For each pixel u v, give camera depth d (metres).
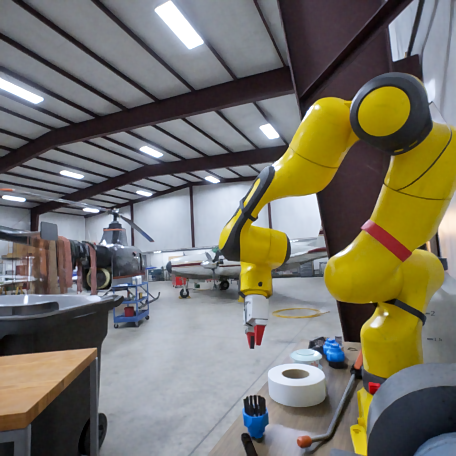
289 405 0.738
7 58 8.099
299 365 0.871
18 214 22.984
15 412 0.658
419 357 0.546
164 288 15.596
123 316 6.374
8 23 6.829
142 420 2.418
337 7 1.703
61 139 12.720
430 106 1.362
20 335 1.546
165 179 21.450
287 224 19.301
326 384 0.850
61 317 1.674
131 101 10.312
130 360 3.980
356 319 1.545
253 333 0.743
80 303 1.868
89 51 7.680
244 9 6.269
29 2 6.260
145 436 2.190
